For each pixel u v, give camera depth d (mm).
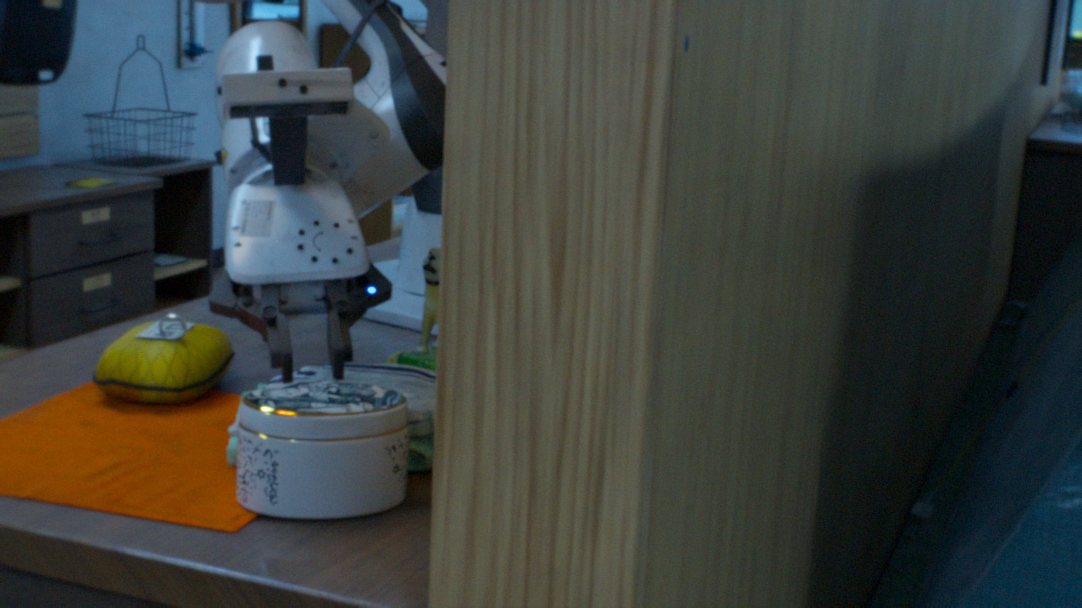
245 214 1055
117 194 3938
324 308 1063
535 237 677
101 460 1014
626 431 679
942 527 1804
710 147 736
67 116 4388
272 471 921
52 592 983
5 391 1166
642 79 644
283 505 924
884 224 1335
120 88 4602
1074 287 2223
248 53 1160
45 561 895
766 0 806
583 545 699
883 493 1591
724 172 769
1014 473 1409
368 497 938
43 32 3868
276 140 1040
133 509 929
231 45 1179
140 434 1074
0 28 3775
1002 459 1585
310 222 1055
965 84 1832
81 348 1304
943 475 2003
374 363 1304
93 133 4509
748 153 813
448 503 722
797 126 925
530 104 665
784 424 1013
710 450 820
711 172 744
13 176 4015
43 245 3708
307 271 1027
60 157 4383
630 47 643
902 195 1423
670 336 712
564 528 701
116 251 3984
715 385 811
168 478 987
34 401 1144
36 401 1144
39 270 3706
